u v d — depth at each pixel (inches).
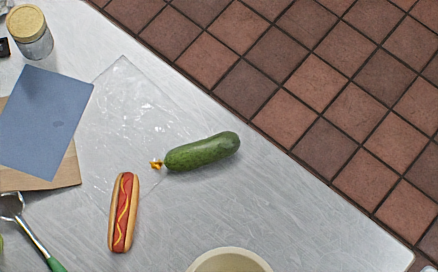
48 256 55.34
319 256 55.64
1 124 59.36
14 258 55.99
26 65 61.14
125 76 60.75
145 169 58.12
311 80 99.17
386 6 102.62
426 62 99.74
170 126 59.25
